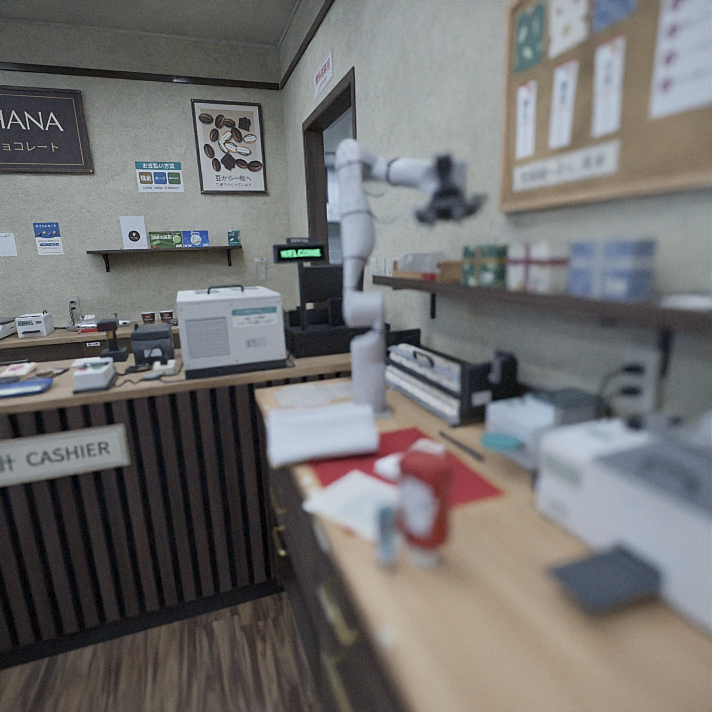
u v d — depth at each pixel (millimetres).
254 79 3314
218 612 1717
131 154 3154
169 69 3127
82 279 3208
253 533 1693
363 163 1234
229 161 3355
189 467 1562
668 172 790
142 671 1485
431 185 1138
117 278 3279
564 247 909
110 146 3103
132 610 1598
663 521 564
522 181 1124
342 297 1900
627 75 840
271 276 3640
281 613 1700
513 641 535
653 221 837
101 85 3018
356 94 2073
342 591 796
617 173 881
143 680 1453
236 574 1721
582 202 979
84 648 1581
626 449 669
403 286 1388
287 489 1254
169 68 3126
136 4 2697
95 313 3278
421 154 1591
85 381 1417
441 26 1393
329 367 1658
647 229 849
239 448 1625
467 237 1390
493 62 1193
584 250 823
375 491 874
